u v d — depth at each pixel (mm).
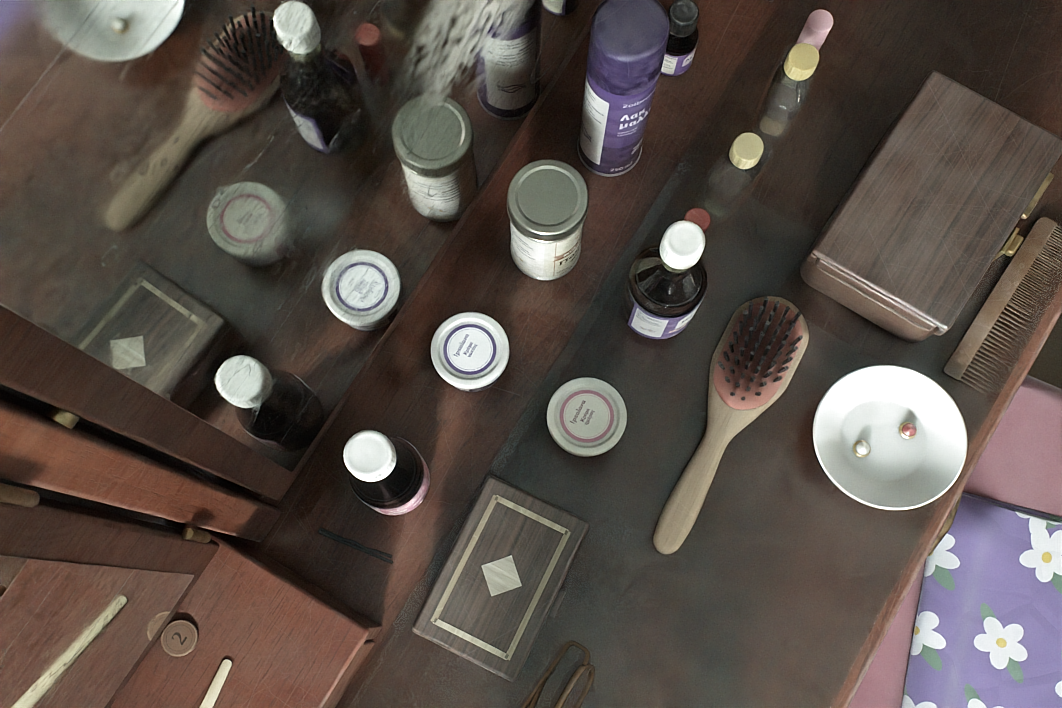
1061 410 1205
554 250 875
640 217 961
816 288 934
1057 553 1171
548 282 949
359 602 895
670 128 978
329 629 802
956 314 866
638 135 904
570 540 841
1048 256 946
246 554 816
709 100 983
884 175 889
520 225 836
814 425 894
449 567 837
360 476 752
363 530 907
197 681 795
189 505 691
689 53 948
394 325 931
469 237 957
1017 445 1198
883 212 883
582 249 955
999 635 1155
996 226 880
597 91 831
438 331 893
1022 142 894
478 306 945
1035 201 898
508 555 839
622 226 959
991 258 875
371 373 933
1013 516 1180
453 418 925
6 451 456
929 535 906
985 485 1189
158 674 796
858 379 906
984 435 923
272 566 842
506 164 971
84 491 543
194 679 795
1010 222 881
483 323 896
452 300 946
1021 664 1149
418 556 903
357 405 928
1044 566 1168
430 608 831
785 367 887
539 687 853
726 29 996
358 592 897
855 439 909
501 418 925
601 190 966
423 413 926
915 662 1143
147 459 595
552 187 841
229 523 790
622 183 967
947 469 892
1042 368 1684
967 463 918
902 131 896
